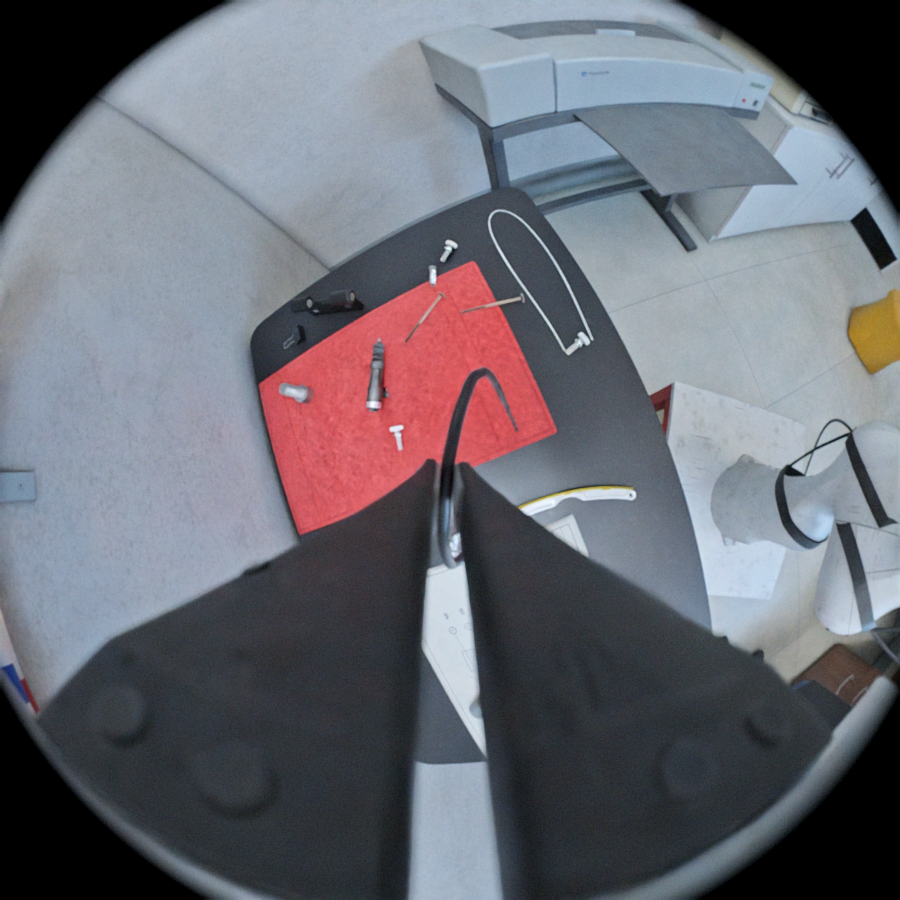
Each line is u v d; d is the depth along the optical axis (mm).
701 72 192
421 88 519
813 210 558
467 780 609
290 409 528
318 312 509
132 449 286
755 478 389
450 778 559
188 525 342
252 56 231
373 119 591
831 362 774
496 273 446
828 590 167
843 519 171
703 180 337
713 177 329
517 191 437
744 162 298
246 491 474
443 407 460
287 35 213
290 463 526
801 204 542
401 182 889
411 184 914
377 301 494
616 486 403
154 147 289
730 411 477
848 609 130
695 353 994
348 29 258
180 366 399
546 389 429
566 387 422
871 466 137
